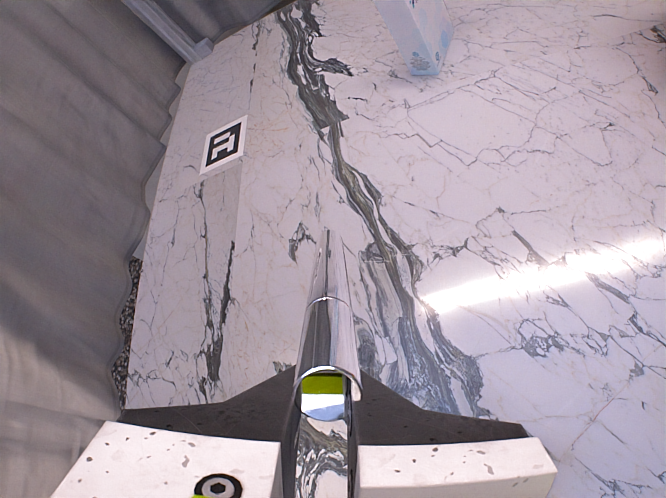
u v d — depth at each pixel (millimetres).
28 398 362
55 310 431
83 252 492
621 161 305
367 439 80
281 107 550
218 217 517
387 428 83
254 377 397
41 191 445
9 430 339
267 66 616
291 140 510
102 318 510
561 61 372
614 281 277
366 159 440
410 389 323
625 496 215
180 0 666
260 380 393
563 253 306
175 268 520
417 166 406
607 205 300
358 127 465
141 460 65
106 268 520
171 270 522
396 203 400
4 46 409
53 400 390
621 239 285
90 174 509
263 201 489
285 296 418
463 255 347
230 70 669
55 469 376
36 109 455
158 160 653
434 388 315
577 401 259
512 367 292
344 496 310
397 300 360
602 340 266
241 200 509
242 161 540
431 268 357
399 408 96
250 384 396
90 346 474
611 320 268
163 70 739
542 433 262
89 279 493
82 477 58
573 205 315
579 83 352
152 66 670
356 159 446
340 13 590
